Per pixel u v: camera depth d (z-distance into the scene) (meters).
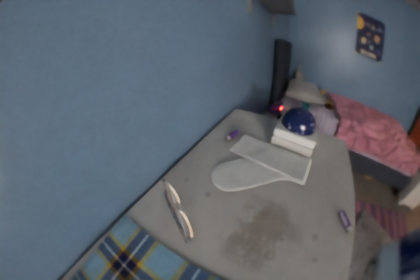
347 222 0.169
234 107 0.587
